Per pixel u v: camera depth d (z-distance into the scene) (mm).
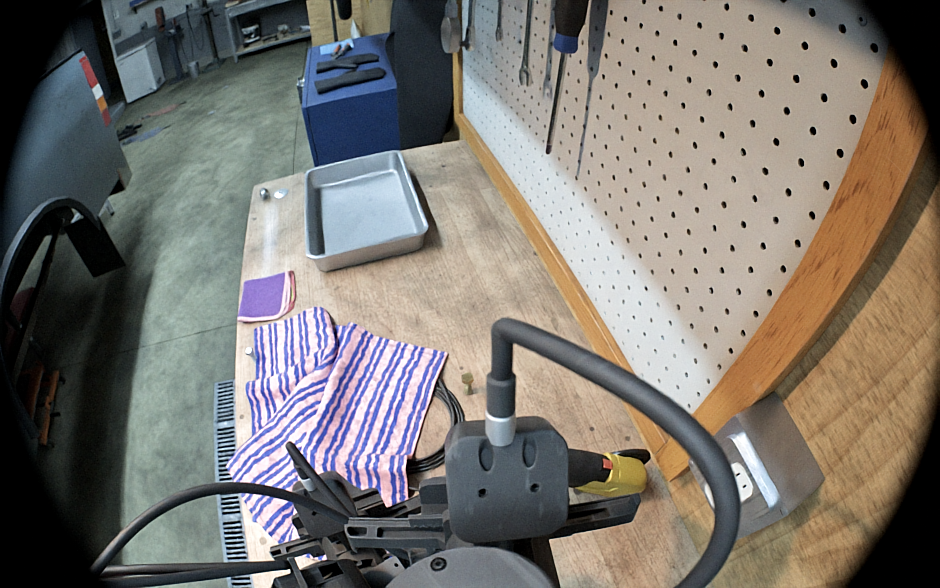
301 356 631
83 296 1907
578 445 554
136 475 1235
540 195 677
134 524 149
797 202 230
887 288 178
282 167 2736
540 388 618
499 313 715
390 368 633
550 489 152
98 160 1394
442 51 980
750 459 272
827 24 154
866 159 156
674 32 295
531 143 658
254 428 555
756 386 288
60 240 2328
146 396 1502
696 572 81
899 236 162
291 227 872
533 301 732
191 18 4539
